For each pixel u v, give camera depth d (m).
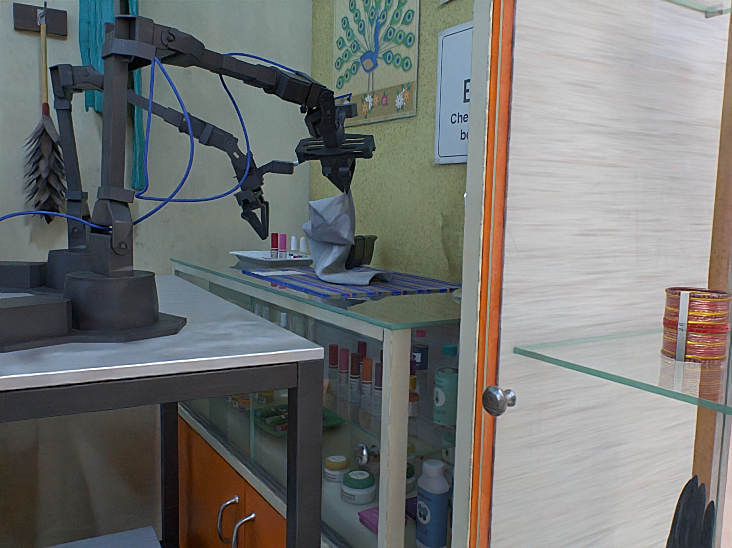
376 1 1.729
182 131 1.380
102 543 1.530
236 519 1.492
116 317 0.928
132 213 1.829
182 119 1.370
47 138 1.632
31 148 1.682
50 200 1.645
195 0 1.856
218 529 1.464
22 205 1.685
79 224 1.321
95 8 1.683
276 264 1.660
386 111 1.710
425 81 1.575
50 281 1.336
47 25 1.657
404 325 0.931
